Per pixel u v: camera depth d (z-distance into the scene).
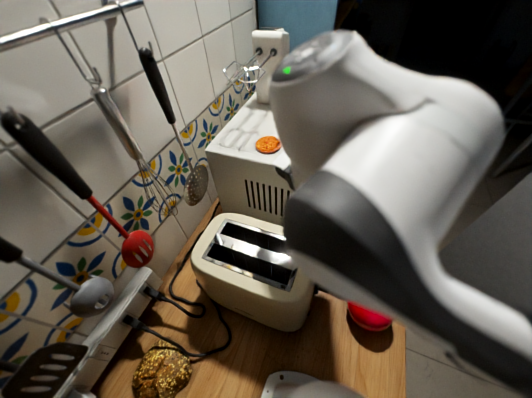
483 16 4.807
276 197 0.573
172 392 0.457
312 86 0.163
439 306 0.122
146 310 0.575
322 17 0.684
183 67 0.502
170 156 0.534
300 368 0.480
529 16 2.772
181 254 0.672
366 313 0.470
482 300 0.125
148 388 0.449
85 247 0.395
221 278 0.422
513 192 0.918
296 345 0.507
